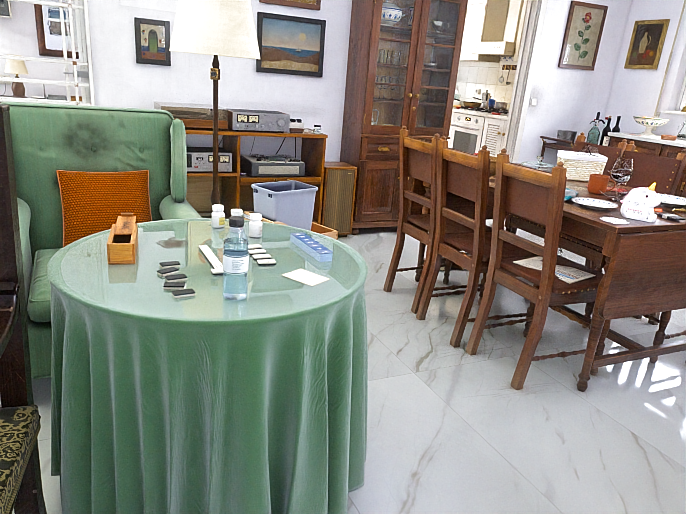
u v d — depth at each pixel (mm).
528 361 2397
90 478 1381
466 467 1916
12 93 4712
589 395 2437
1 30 4548
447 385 2415
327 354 1407
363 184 4356
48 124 2368
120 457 1289
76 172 2396
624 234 2158
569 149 5168
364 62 4108
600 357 2456
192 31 2353
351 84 4321
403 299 3299
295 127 4255
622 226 2173
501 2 6750
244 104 4148
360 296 1475
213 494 1305
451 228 3081
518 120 5262
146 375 1206
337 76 4379
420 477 1849
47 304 1900
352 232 4493
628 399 2433
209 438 1255
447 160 2768
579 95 5470
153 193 2585
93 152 2457
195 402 1261
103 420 1297
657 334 2735
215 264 1475
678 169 3026
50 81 3569
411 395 2315
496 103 6757
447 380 2455
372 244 4306
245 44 2424
